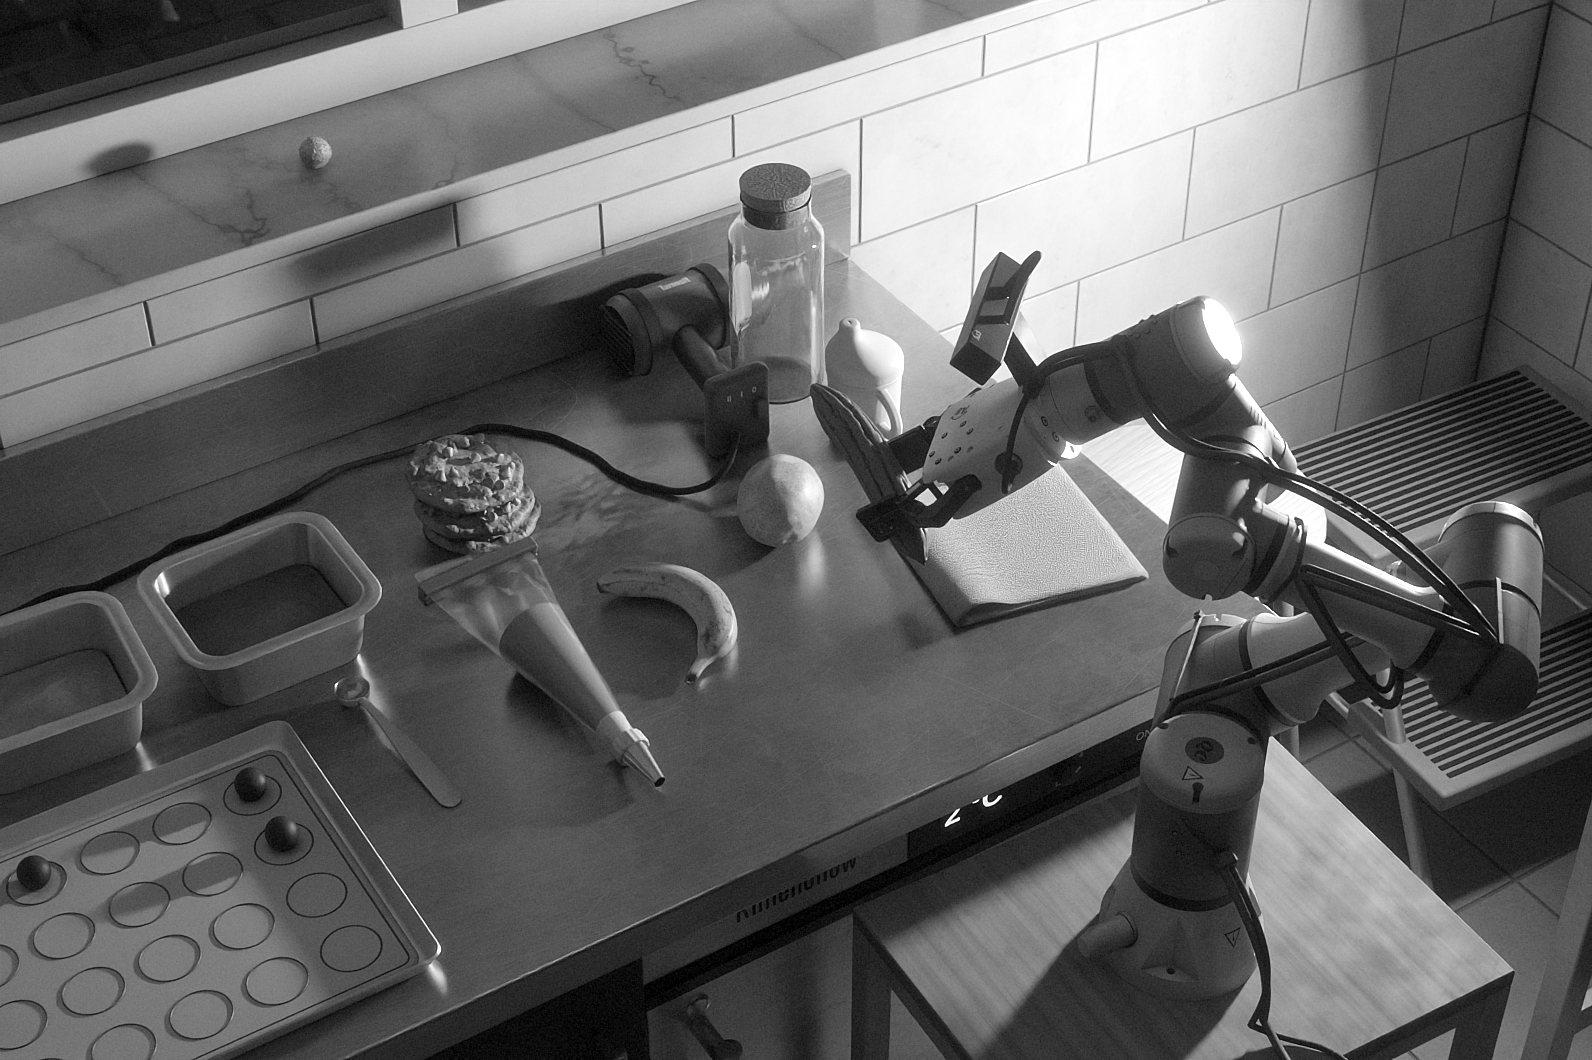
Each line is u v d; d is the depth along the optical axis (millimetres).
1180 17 2667
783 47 2471
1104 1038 1889
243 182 2283
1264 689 1889
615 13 2505
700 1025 2030
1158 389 1772
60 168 2269
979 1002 1918
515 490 2191
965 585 2133
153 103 2284
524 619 2043
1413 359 3242
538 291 2377
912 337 2460
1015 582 2153
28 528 2211
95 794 1952
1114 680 2065
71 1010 1798
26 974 1827
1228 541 1692
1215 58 2731
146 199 2262
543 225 2358
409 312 2329
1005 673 2074
